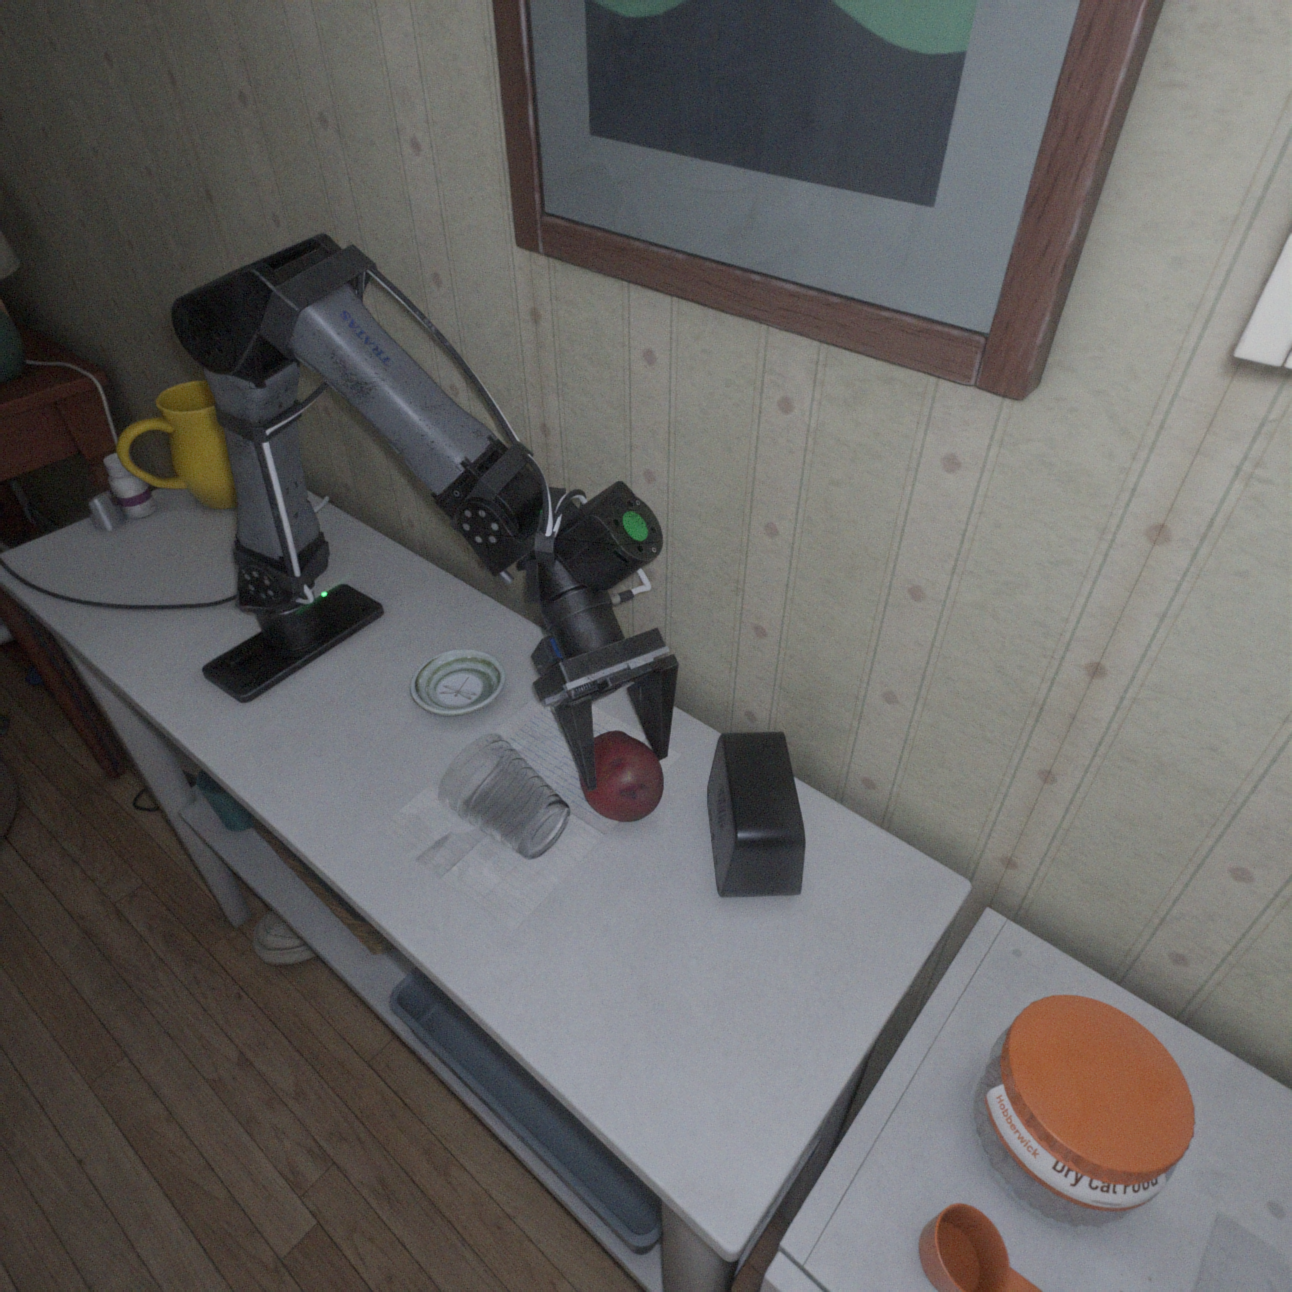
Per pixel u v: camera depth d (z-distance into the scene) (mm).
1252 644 535
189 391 1164
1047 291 484
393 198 832
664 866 781
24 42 1134
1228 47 411
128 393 1539
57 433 1529
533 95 643
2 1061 1463
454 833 807
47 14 1064
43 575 1092
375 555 1124
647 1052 662
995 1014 705
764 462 703
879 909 750
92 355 1555
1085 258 488
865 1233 597
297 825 815
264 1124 1385
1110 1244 594
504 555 739
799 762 868
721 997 693
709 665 882
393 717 915
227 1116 1395
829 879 771
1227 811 601
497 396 882
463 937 731
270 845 1301
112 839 1776
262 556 879
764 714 865
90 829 1795
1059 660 623
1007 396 527
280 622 942
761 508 730
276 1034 1487
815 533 707
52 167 1269
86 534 1157
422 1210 1299
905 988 700
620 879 771
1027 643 633
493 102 698
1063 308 504
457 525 738
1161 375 493
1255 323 335
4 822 1773
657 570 859
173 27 919
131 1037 1487
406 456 728
